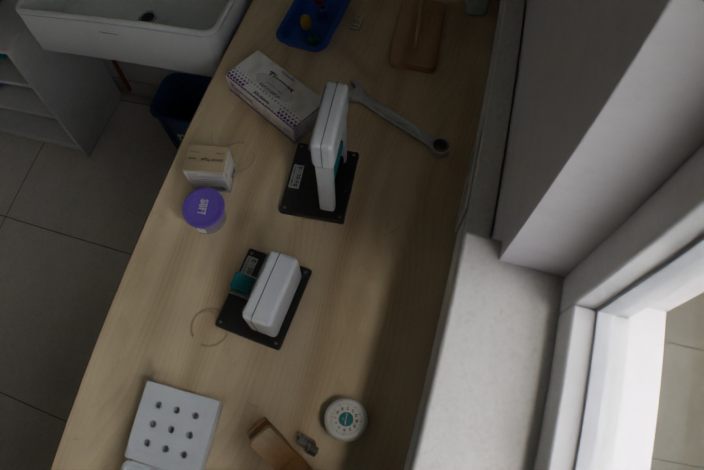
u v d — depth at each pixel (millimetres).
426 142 1027
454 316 634
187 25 1299
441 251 955
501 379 604
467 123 1059
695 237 390
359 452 826
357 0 1193
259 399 859
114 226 1835
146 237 969
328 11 1175
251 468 817
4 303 1726
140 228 1831
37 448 1540
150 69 1889
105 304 1726
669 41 293
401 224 975
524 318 632
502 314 634
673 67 310
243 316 813
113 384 866
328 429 799
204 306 919
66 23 1167
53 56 1579
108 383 867
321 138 770
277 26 1163
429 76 1105
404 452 825
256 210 988
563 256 602
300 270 926
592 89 405
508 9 932
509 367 610
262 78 1041
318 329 903
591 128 391
